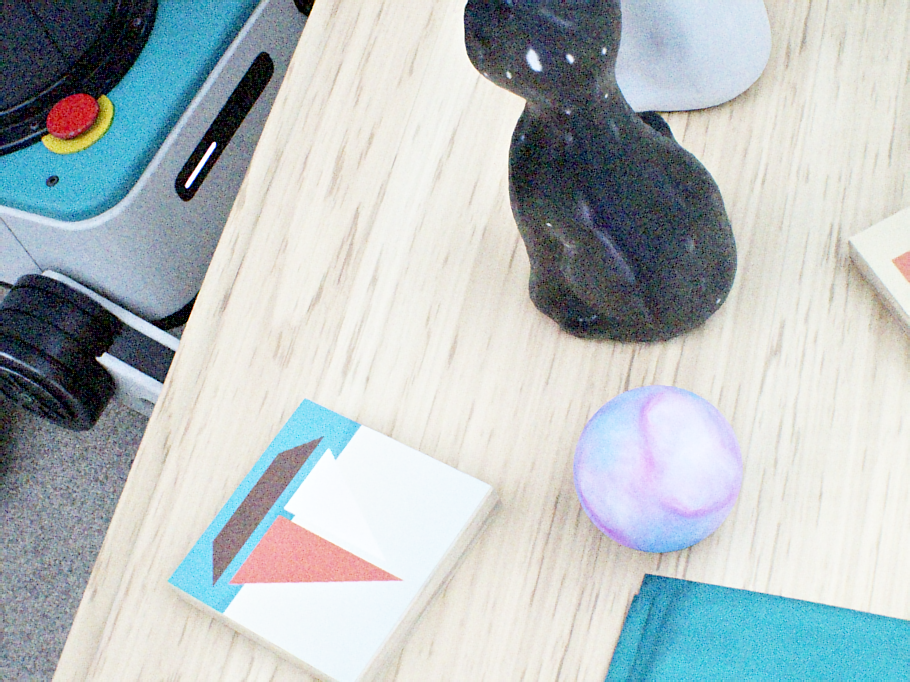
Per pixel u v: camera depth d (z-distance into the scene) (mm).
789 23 451
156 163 1001
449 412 412
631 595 371
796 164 424
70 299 1025
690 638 356
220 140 1046
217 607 388
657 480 348
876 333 391
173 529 415
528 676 367
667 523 351
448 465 393
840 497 370
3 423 1442
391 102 475
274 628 380
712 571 369
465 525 382
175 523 416
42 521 1371
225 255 499
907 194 410
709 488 351
